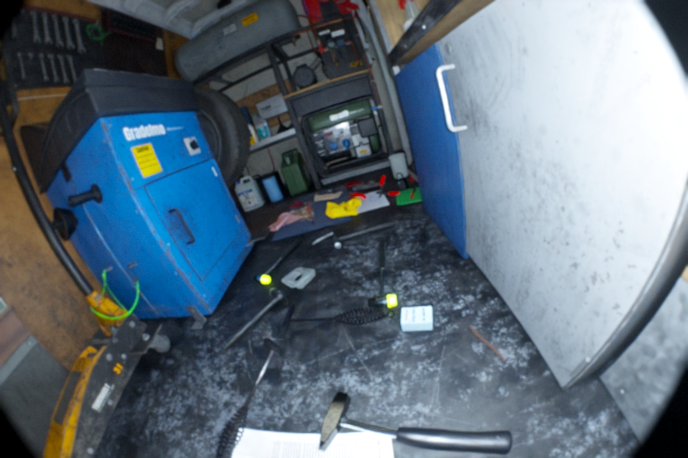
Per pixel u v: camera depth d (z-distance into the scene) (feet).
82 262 1.951
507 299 1.117
